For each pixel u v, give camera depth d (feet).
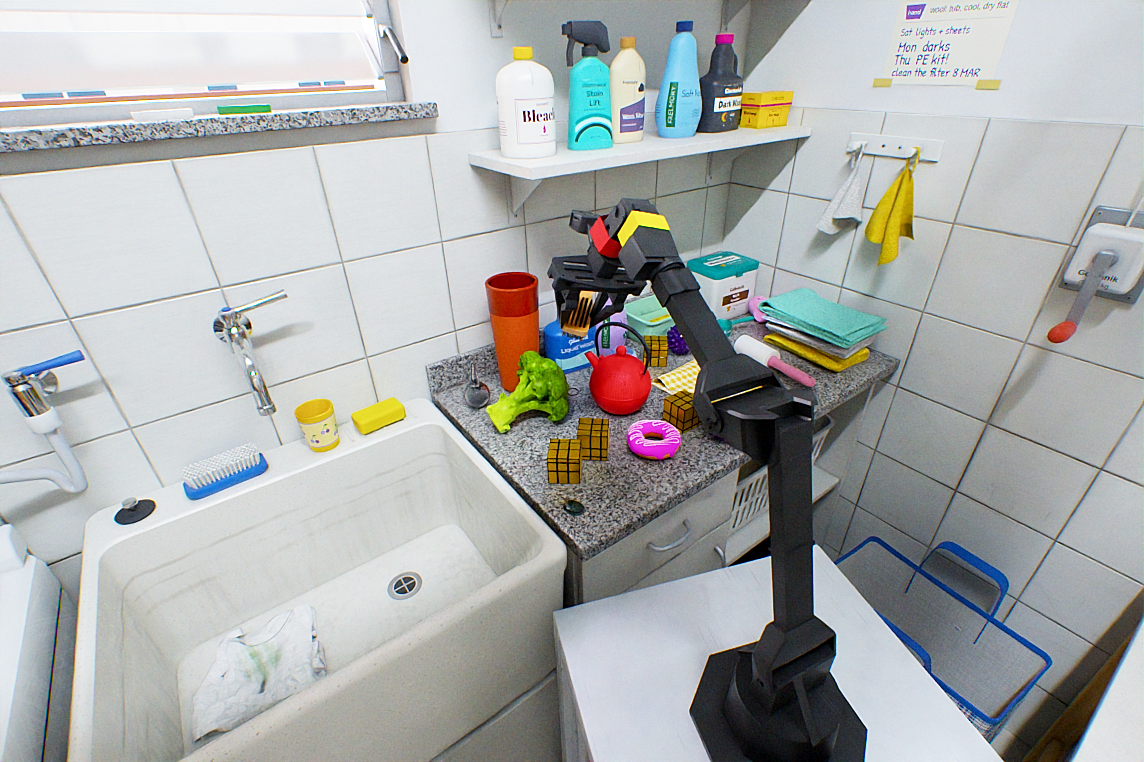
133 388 2.886
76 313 2.618
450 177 3.440
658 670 2.464
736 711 2.133
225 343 3.061
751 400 1.871
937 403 4.166
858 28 3.786
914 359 4.198
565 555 2.691
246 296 3.026
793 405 1.807
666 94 3.671
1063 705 4.139
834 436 4.926
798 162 4.437
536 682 3.156
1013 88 3.229
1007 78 3.236
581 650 2.556
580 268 2.511
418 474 3.838
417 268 3.559
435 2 3.002
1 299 2.441
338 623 3.472
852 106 3.983
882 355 4.325
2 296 2.439
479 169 3.533
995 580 4.045
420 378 3.918
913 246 3.940
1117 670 2.634
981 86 3.341
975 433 4.014
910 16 3.518
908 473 4.545
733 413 1.759
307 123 2.784
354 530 3.707
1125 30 2.801
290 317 3.212
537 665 3.002
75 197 2.448
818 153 4.280
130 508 2.934
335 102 3.040
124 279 2.674
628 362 3.529
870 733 2.218
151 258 2.703
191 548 3.083
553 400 3.422
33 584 2.476
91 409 2.813
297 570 3.567
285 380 3.347
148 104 2.586
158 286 2.767
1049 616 4.012
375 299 3.476
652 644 2.574
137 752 2.315
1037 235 3.347
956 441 4.143
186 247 2.770
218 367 3.091
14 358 2.550
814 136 4.262
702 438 3.443
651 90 4.109
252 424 3.337
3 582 2.430
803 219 4.565
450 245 3.631
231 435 3.289
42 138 2.250
